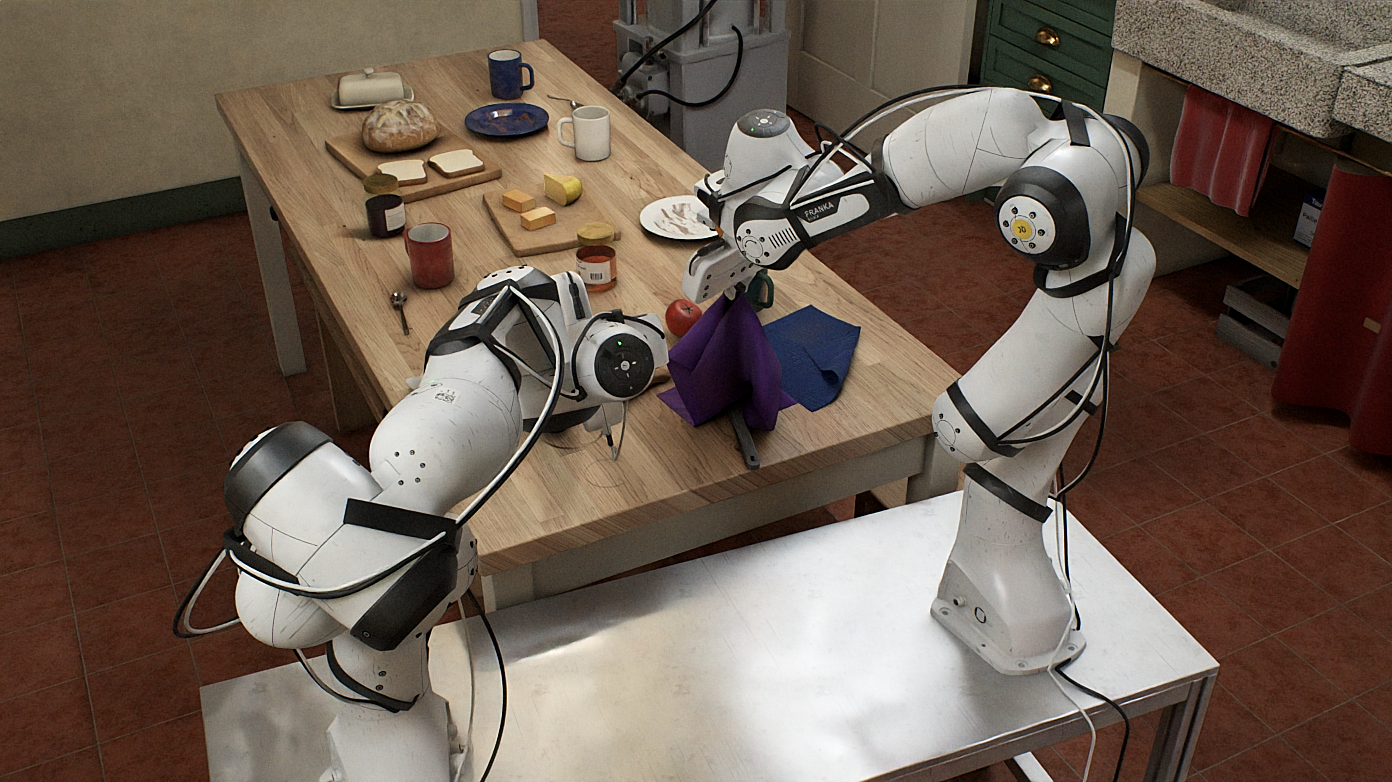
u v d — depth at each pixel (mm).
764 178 1758
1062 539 2011
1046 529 2031
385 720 1533
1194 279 4024
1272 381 3561
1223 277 4034
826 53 4858
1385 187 3024
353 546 1101
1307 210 3457
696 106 4306
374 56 4374
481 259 2514
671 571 1953
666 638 1839
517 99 3178
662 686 1765
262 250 3384
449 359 1279
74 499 3154
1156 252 3976
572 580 1969
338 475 1120
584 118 2897
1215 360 3648
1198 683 1800
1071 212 1413
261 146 2952
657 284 2433
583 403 1464
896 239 4244
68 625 2802
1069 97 3897
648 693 1755
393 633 1112
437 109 3128
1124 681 1771
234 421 3418
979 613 1824
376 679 1496
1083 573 1948
